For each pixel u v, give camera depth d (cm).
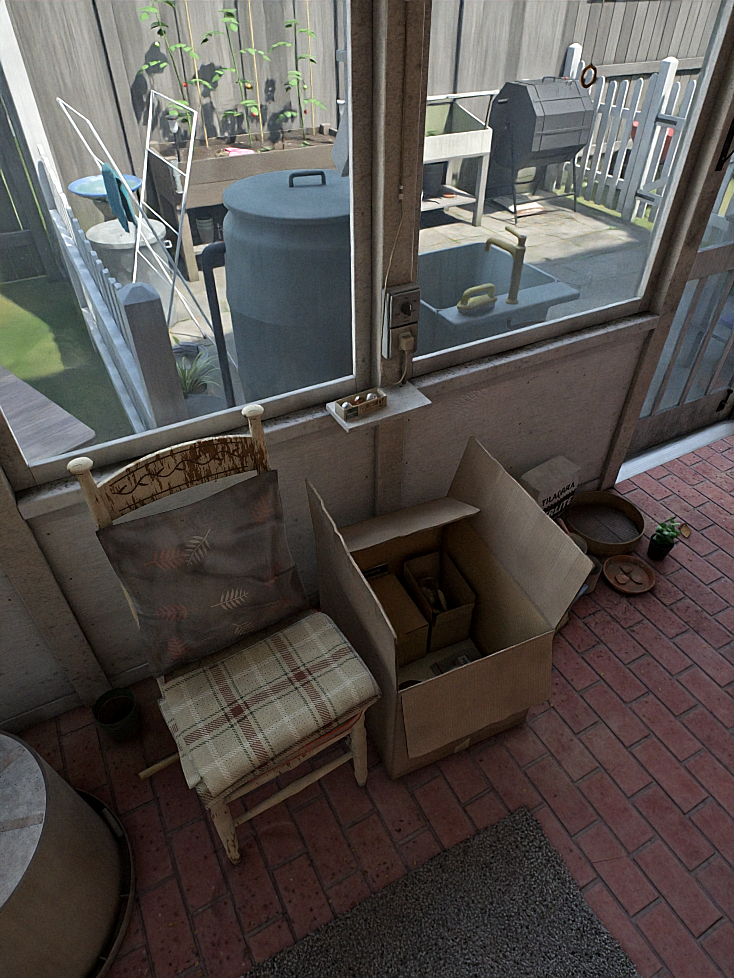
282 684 139.7
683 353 262.0
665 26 159.2
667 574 235.6
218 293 427.6
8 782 129.2
